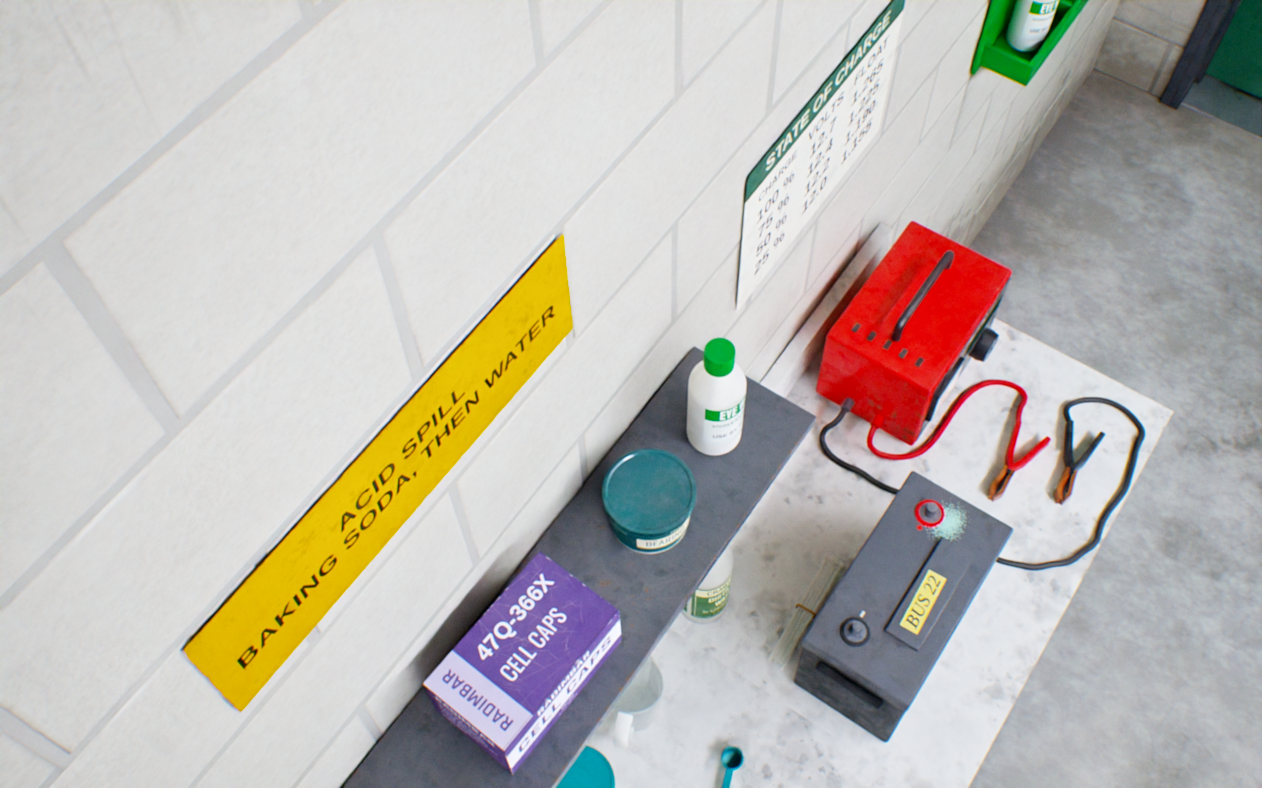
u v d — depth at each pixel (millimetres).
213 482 914
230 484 934
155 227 734
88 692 911
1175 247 3473
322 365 961
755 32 1374
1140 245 3478
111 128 669
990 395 2278
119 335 756
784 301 2058
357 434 1061
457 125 956
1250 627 2904
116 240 712
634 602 1547
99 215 693
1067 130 3698
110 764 988
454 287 1079
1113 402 2256
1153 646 2882
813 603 2060
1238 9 3585
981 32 2303
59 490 778
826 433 2239
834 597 1861
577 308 1331
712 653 2030
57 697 882
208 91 716
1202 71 3746
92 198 684
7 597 788
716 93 1365
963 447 2223
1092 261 3450
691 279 1601
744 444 1660
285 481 999
